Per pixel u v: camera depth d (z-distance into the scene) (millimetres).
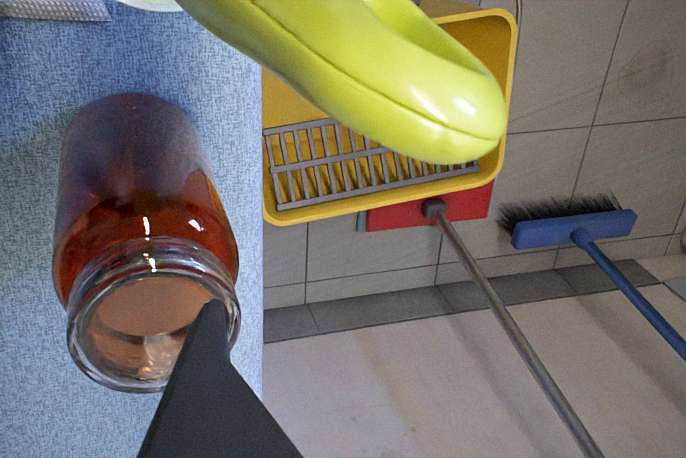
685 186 1619
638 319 1499
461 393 1275
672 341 1217
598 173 1522
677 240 1707
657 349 1419
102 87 243
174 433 76
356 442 1163
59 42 232
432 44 57
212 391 85
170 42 242
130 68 243
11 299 275
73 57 236
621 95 1431
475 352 1374
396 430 1191
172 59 245
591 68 1375
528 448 1177
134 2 136
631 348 1416
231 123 264
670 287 1598
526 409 1252
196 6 68
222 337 105
